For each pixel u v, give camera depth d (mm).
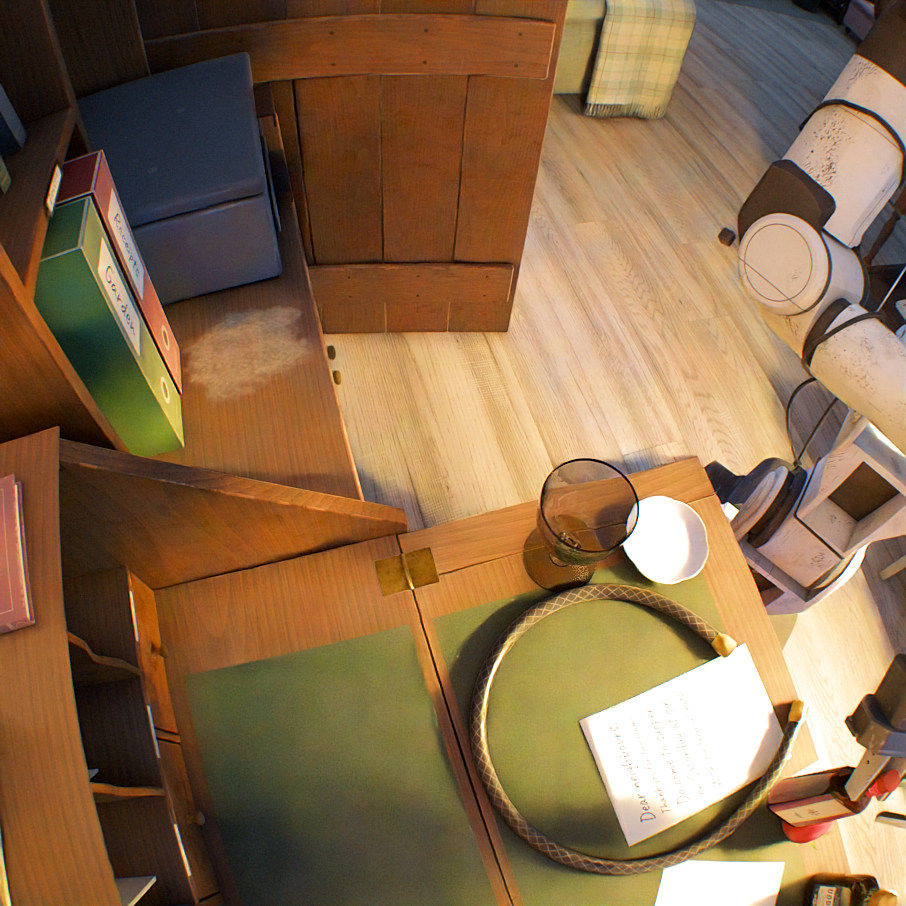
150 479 477
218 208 734
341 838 557
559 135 2334
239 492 544
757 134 2525
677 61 2117
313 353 820
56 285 472
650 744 614
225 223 756
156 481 482
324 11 945
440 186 1350
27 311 368
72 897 271
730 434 1720
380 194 1362
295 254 902
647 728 622
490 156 1280
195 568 646
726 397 1778
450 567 699
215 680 623
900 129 345
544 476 1627
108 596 573
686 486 760
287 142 1209
